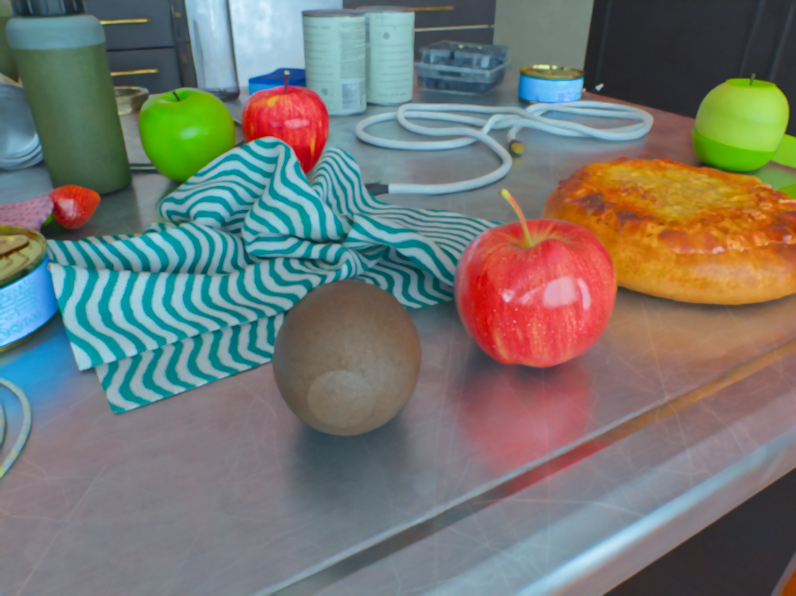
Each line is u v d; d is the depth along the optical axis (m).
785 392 0.263
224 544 0.198
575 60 3.534
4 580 0.185
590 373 0.281
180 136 0.459
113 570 0.189
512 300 0.247
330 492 0.218
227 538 0.200
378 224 0.340
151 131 0.461
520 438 0.243
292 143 0.487
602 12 3.284
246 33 1.871
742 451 0.239
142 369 0.278
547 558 0.194
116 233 0.414
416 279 0.356
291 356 0.214
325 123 0.503
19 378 0.273
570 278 0.243
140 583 0.185
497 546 0.194
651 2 3.012
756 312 0.331
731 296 0.322
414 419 0.252
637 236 0.332
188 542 0.198
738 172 0.548
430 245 0.334
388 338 0.215
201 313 0.313
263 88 0.779
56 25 0.409
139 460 0.230
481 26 2.346
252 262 0.374
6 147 0.524
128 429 0.245
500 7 3.969
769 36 2.568
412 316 0.324
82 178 0.462
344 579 0.183
